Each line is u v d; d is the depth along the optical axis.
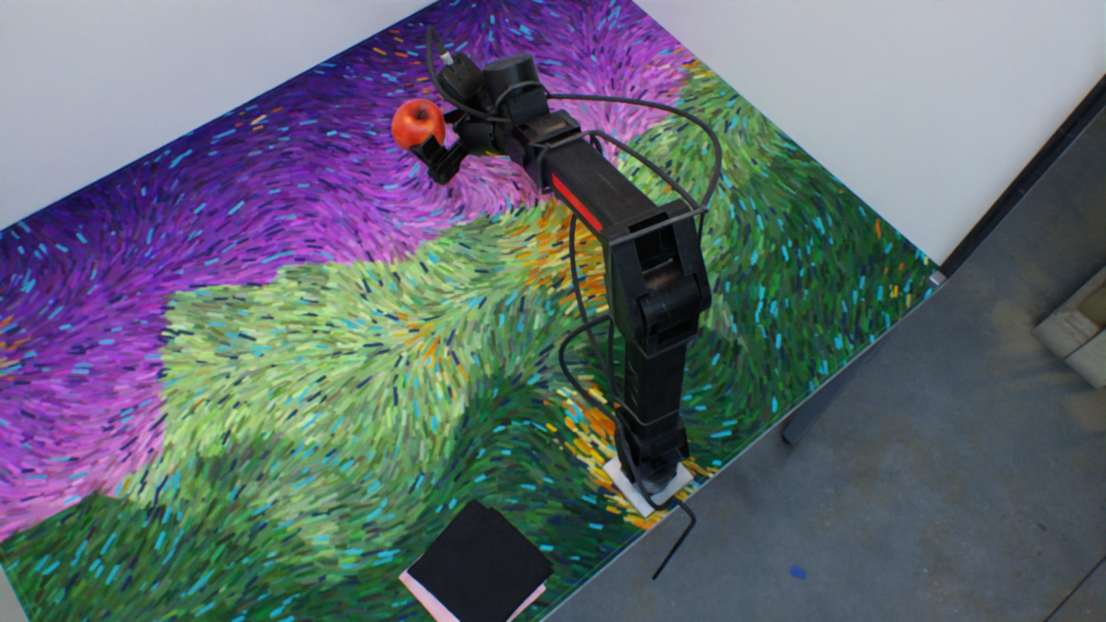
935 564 1.811
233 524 1.083
